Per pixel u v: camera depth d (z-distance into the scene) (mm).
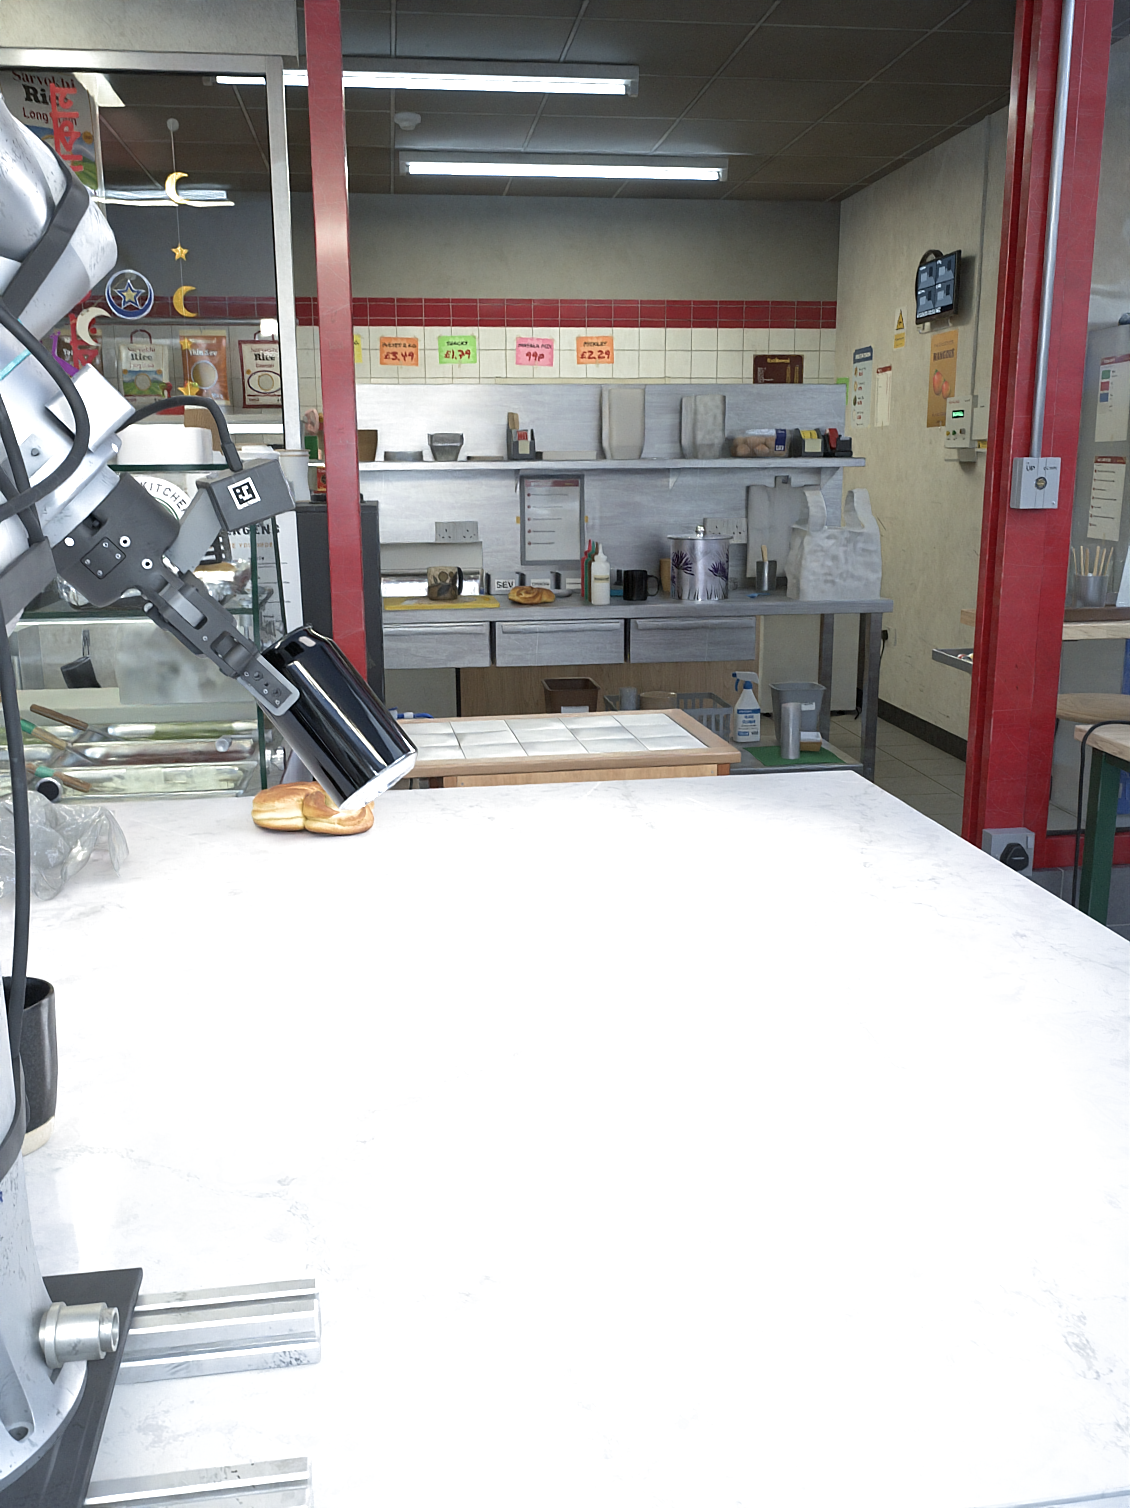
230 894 1354
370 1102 912
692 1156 838
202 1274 720
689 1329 671
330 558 2221
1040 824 2522
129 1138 865
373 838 1552
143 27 3500
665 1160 833
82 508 759
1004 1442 593
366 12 4098
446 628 3969
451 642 4015
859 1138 859
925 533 6180
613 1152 843
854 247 6981
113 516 763
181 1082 943
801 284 7235
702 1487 568
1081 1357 648
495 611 3990
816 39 4393
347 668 849
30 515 591
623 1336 666
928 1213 773
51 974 1145
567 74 4647
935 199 5940
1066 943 1201
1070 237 2277
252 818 1643
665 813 1653
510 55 4542
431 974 1139
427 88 4935
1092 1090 921
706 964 1157
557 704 4347
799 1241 746
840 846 1507
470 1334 669
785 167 6313
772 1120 883
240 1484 534
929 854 1474
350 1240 750
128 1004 1080
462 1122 883
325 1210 780
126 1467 582
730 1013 1054
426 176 6455
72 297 844
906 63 4667
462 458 4392
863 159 6157
